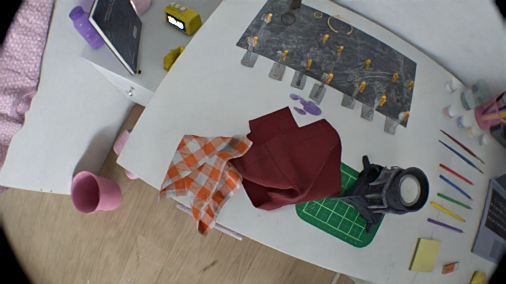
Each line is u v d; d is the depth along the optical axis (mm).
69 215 1049
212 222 409
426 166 452
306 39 513
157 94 467
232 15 525
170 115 457
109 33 471
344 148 454
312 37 515
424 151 460
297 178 398
